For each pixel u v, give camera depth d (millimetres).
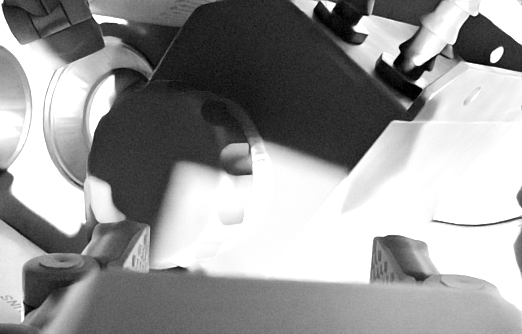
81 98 459
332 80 255
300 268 287
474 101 267
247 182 253
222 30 276
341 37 265
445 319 53
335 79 254
